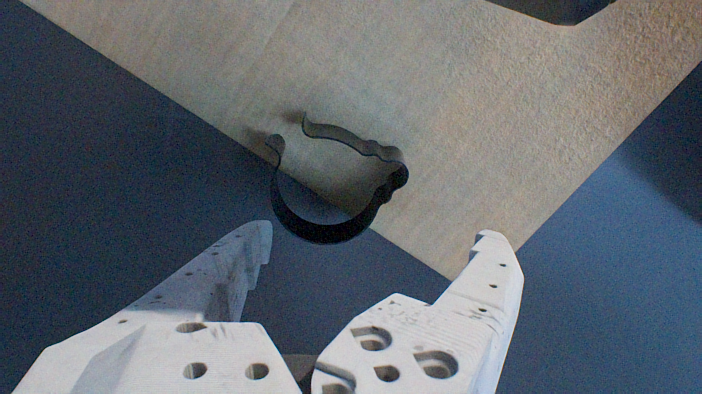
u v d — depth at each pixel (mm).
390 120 167
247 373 73
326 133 158
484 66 161
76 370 83
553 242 189
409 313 86
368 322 81
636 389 217
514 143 170
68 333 204
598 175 179
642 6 154
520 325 204
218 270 121
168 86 162
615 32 157
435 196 177
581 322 203
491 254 129
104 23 155
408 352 75
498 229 183
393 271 194
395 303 89
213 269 122
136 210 183
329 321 202
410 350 75
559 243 190
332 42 157
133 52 158
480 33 157
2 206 182
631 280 196
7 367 210
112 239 188
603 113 167
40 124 171
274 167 177
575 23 82
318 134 157
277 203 169
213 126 167
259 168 177
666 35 157
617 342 207
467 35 157
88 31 156
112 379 74
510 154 172
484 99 165
